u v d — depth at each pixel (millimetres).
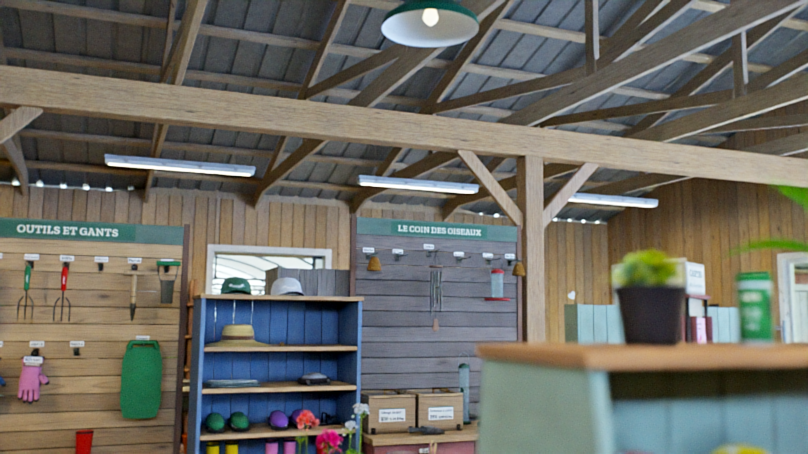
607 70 4452
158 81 6476
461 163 8482
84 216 7982
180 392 4271
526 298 5177
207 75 6397
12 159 6638
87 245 4185
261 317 4497
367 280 4766
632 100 7548
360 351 4276
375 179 6985
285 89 6703
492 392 1230
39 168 7698
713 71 6924
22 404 3979
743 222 8180
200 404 3924
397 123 4957
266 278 4998
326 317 4643
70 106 4226
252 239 8611
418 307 4873
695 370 1221
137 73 6341
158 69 6252
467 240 5059
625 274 1189
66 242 4147
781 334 7628
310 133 4734
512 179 7898
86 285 4160
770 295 1305
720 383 1242
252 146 7680
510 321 5109
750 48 6557
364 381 4683
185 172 8031
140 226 4292
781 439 1272
